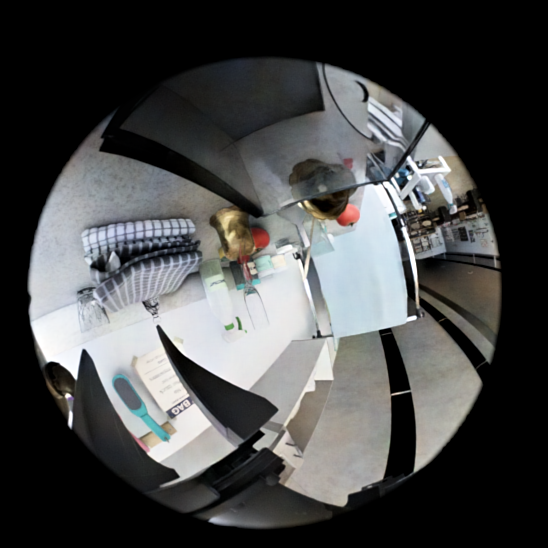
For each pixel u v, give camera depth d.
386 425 0.521
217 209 0.161
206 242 0.258
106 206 0.054
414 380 0.723
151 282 0.148
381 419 0.611
